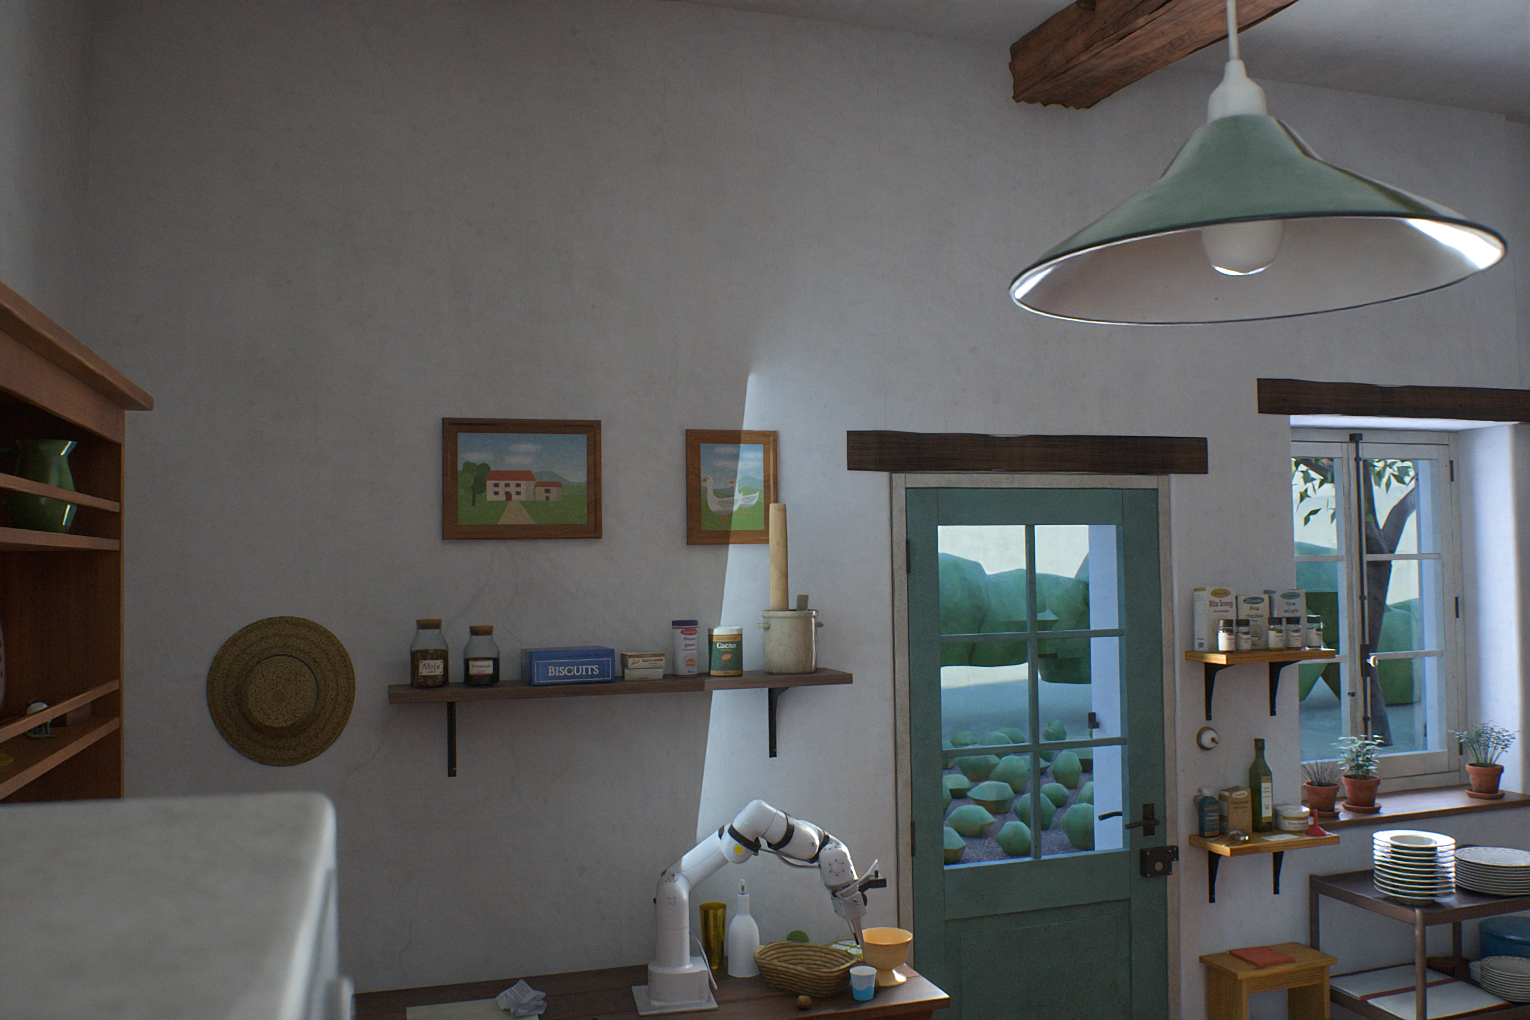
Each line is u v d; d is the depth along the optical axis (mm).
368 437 3182
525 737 3263
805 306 3553
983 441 3693
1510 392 4326
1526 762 4357
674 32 3476
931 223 3684
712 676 3284
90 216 3008
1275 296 999
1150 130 3930
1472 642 4570
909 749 3588
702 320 3460
